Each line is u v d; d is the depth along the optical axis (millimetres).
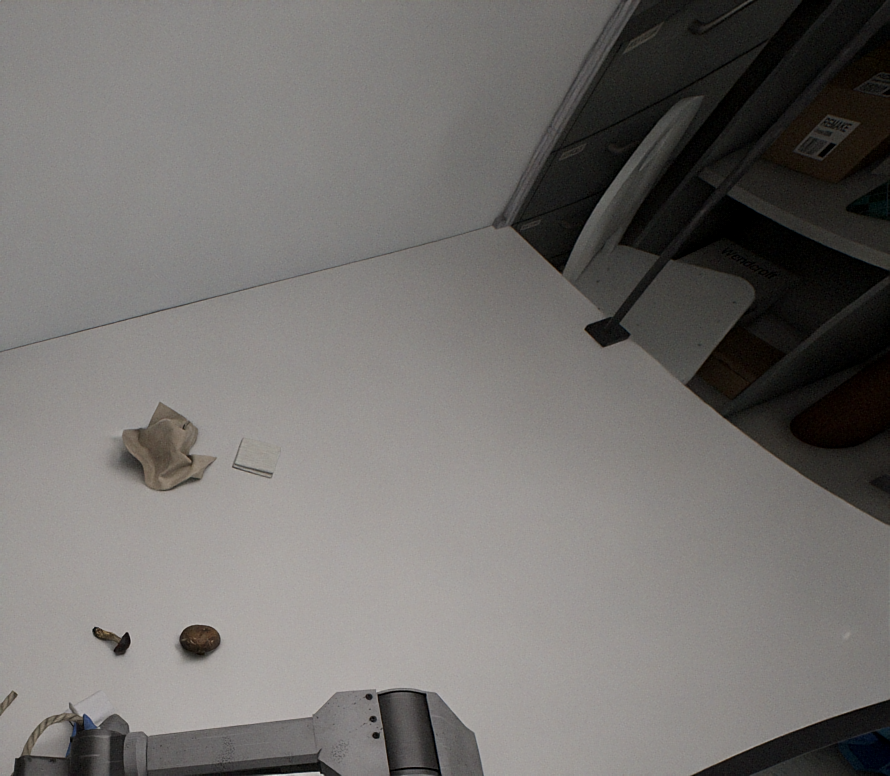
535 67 1393
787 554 1249
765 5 2079
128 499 1232
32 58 1015
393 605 1162
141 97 1109
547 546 1233
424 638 1137
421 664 1115
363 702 621
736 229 2700
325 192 1383
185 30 1071
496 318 1500
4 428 1289
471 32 1282
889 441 2400
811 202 2252
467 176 1502
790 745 1089
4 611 1119
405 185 1450
